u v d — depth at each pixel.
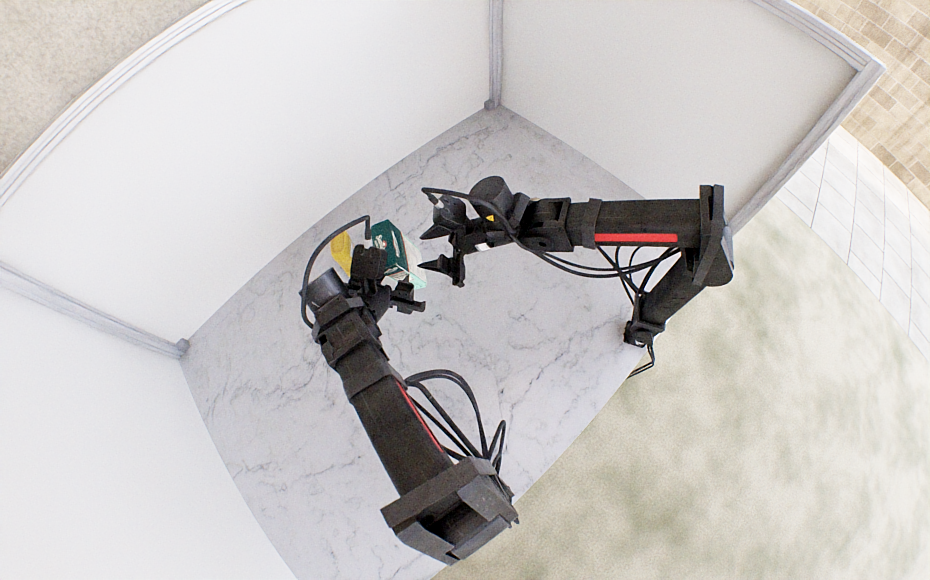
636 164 0.835
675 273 0.478
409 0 0.600
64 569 0.177
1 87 0.190
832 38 0.275
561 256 0.826
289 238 0.863
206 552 0.407
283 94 0.574
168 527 0.375
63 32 0.223
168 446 0.513
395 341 0.757
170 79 0.383
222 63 0.436
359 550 0.578
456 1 0.677
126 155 0.399
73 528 0.222
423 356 0.741
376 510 0.613
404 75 0.759
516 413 0.685
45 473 0.228
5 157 0.240
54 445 0.266
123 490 0.341
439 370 0.456
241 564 0.455
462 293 0.797
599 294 0.782
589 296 0.781
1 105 0.201
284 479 0.636
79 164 0.334
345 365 0.352
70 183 0.336
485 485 0.245
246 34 0.430
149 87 0.363
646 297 0.603
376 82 0.719
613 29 0.595
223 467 0.633
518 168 0.948
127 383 0.506
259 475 0.638
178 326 0.724
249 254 0.787
